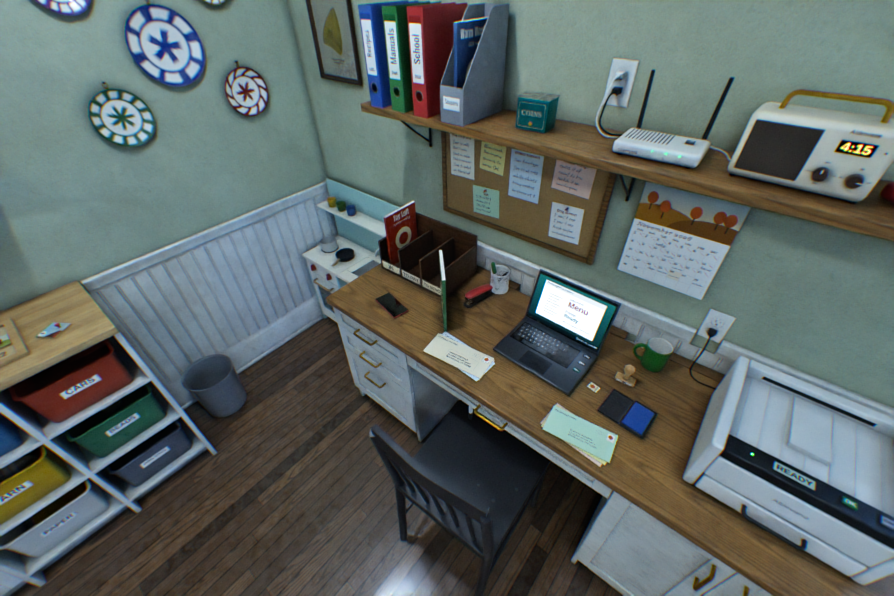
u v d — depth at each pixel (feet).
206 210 6.022
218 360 6.903
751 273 3.650
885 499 2.805
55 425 4.502
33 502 4.630
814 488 2.765
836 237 3.127
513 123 3.956
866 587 2.853
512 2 3.765
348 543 5.319
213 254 6.365
